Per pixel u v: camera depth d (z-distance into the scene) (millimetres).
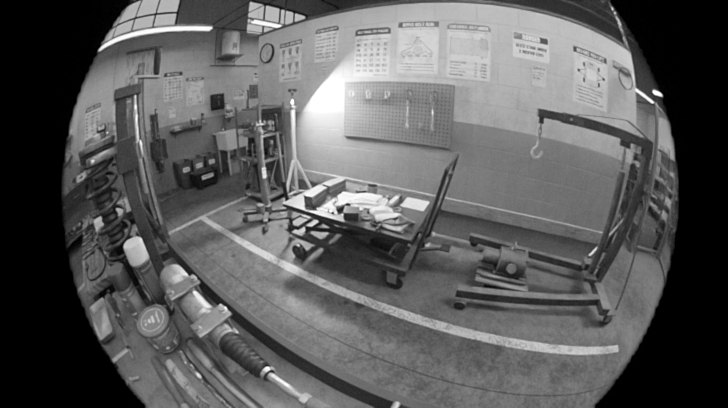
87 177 271
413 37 2016
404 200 2141
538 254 1881
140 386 195
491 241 2149
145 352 313
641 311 907
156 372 278
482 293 1513
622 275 1534
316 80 2671
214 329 334
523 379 948
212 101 3922
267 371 290
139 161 458
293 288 1770
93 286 369
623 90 1145
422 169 2466
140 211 472
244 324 473
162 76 2818
